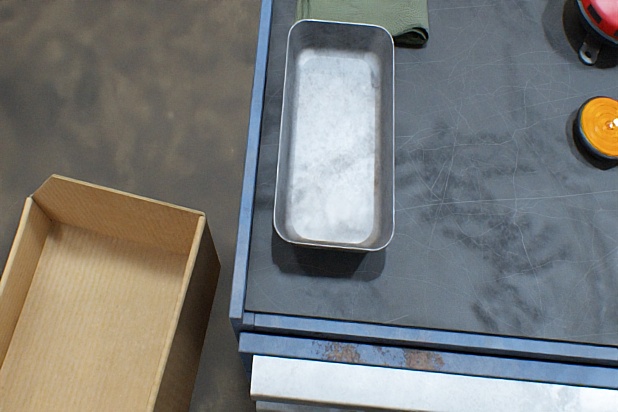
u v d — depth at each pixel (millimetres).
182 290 1175
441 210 547
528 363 511
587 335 505
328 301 514
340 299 514
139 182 1593
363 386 506
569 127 581
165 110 1677
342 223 531
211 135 1649
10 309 1390
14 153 1622
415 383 508
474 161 566
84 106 1680
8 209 1560
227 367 1413
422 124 581
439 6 635
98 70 1726
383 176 540
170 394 1196
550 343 506
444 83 599
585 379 506
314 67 593
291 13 630
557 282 522
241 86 1710
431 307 512
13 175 1597
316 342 516
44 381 1394
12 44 1757
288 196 539
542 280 522
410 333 508
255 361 513
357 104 578
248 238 520
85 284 1482
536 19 630
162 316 1454
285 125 546
